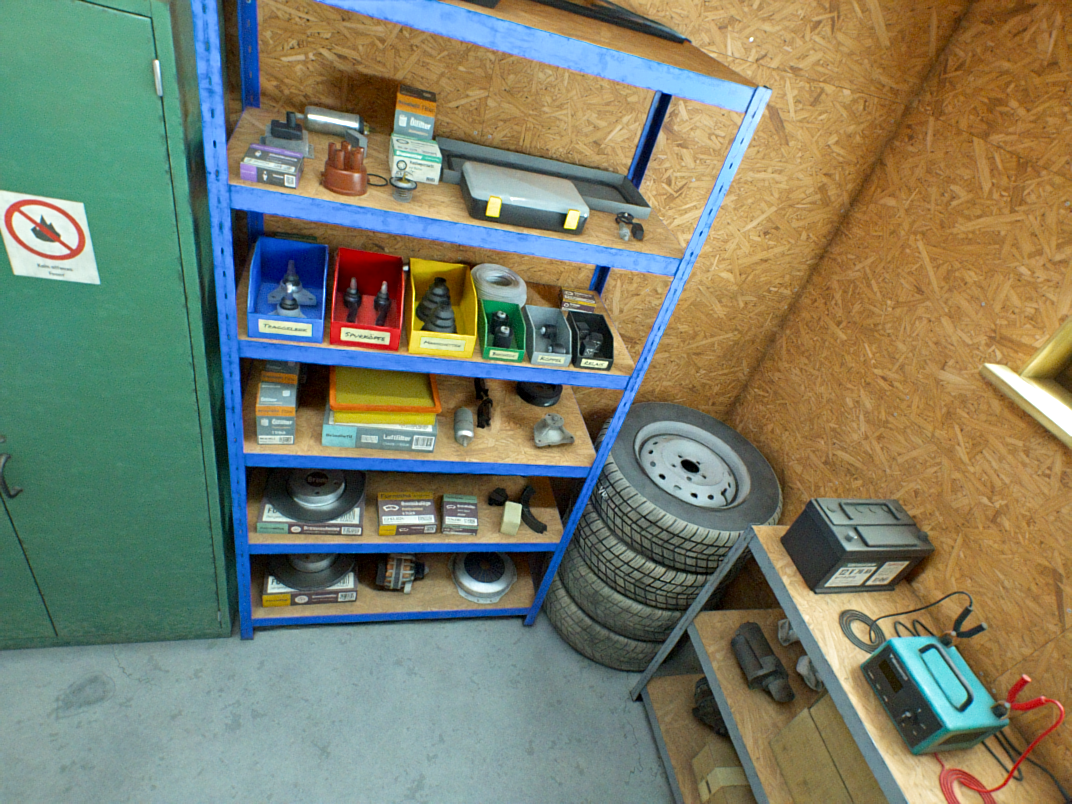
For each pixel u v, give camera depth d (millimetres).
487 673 2175
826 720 1484
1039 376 1450
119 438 1434
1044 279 1401
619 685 2270
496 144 1605
